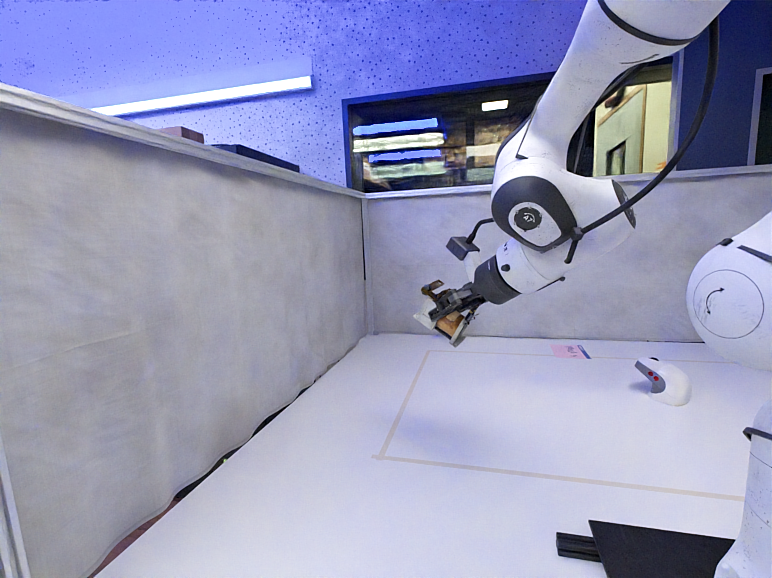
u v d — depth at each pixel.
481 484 0.620
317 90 1.867
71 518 0.460
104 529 0.507
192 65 1.998
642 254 1.309
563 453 0.695
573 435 0.754
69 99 2.198
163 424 0.603
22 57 2.236
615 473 0.633
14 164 0.411
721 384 0.960
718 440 0.716
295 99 1.899
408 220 1.491
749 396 0.888
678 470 0.634
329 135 1.888
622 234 0.459
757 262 0.244
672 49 0.333
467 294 0.609
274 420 0.869
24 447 0.410
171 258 0.607
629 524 0.524
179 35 1.988
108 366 0.511
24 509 0.410
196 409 0.658
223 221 0.728
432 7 1.692
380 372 1.144
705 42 1.304
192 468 0.654
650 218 1.287
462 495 0.596
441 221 1.460
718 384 0.961
